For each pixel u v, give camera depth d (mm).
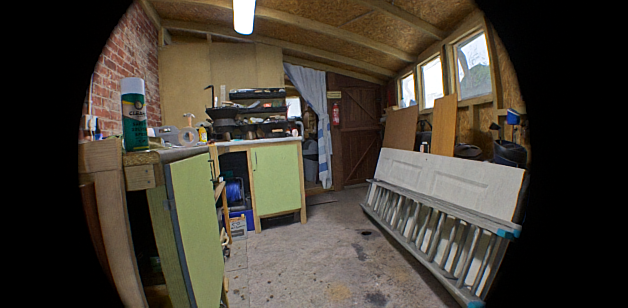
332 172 3513
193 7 1980
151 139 639
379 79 3603
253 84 2577
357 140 3619
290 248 1797
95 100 1069
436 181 1457
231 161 2522
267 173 2101
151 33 2002
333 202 2952
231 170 2520
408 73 2803
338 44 2597
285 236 2032
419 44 2283
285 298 1202
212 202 1011
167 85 2271
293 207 2215
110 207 382
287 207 2195
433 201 1219
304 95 3246
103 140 382
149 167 437
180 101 2333
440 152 1563
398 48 2469
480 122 1644
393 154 2307
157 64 2208
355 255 1605
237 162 2542
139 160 425
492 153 1531
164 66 2240
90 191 357
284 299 1194
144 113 483
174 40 2582
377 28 2121
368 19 1989
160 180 475
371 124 3651
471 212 967
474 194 1069
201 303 571
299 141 2197
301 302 1160
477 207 1030
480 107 1624
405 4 1666
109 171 385
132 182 427
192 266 554
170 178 489
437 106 1612
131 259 391
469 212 981
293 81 3238
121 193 393
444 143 1514
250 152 2052
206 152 1087
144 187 436
